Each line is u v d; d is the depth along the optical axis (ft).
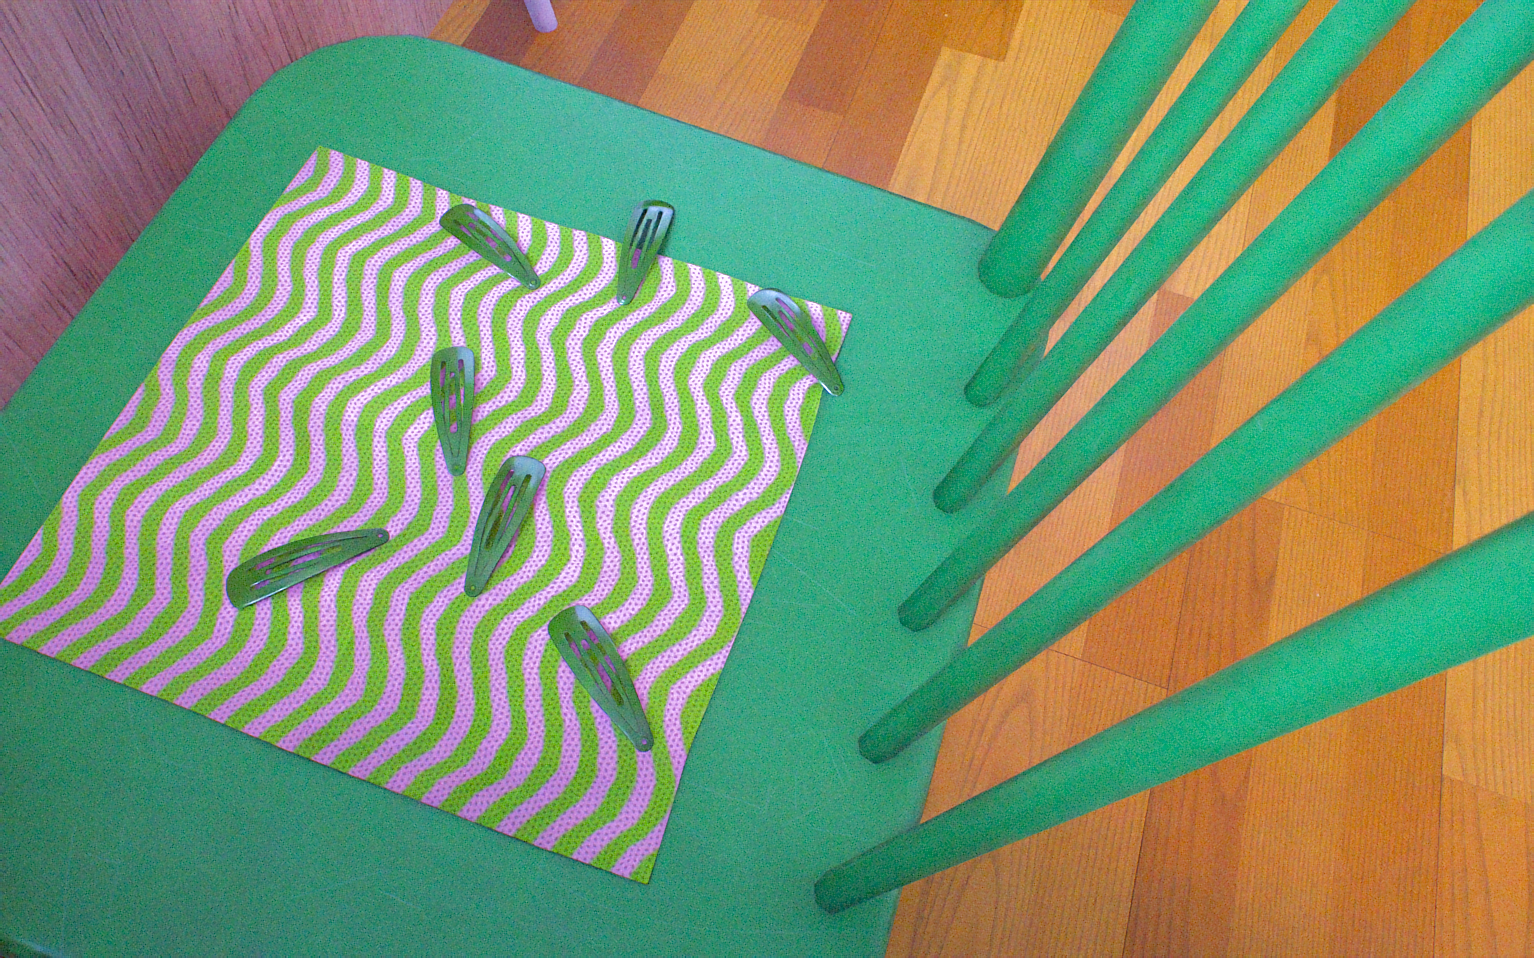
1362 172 0.758
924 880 2.757
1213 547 3.209
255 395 1.605
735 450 1.580
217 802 1.337
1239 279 0.865
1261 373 3.502
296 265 1.719
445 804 1.338
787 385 1.634
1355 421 0.676
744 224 1.782
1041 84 4.090
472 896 1.293
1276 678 0.589
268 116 1.870
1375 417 3.433
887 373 1.653
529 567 1.488
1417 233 3.790
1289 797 2.874
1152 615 3.105
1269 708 0.597
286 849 1.313
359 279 1.709
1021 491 1.174
